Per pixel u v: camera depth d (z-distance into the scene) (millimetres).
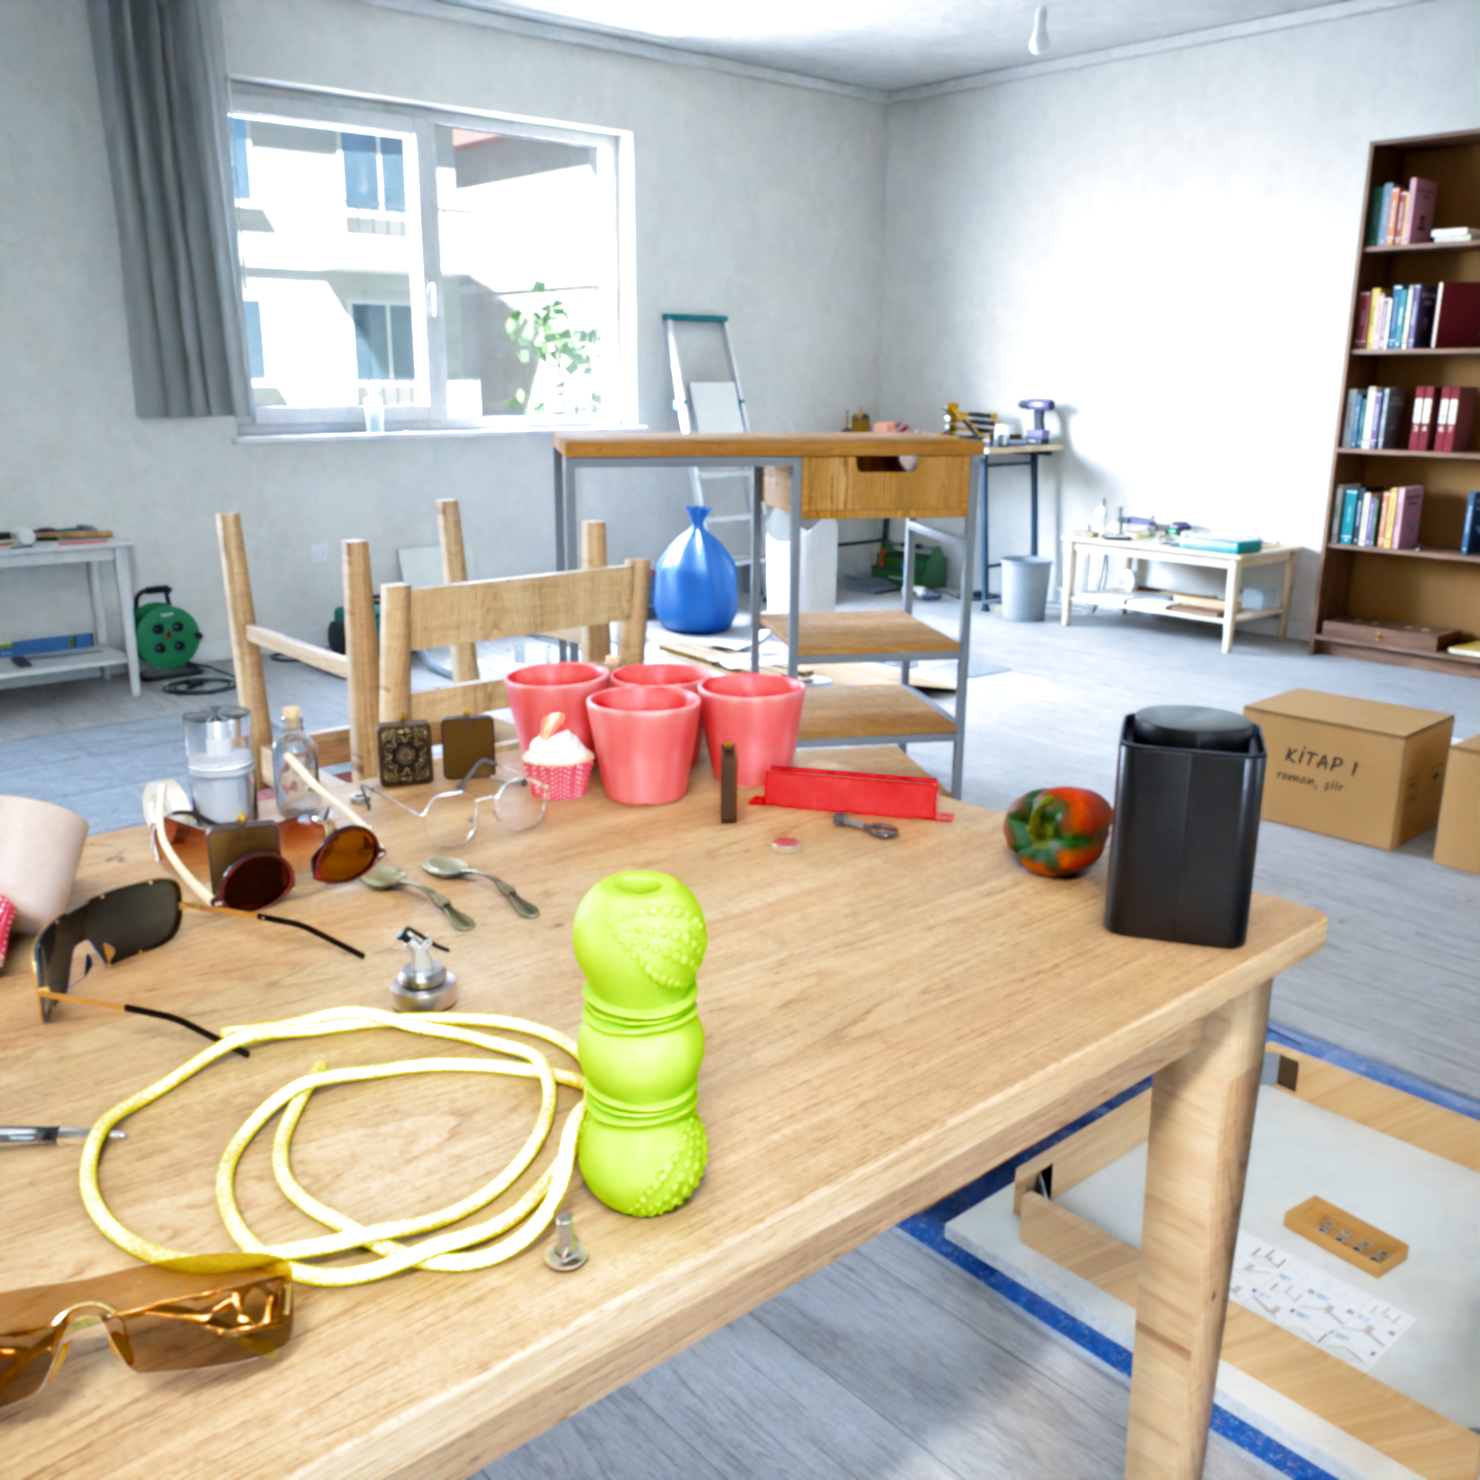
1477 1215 1858
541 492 6322
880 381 7647
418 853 1143
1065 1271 1738
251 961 933
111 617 5167
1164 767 942
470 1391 547
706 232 6647
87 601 5099
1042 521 6973
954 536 3500
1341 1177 1945
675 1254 626
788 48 6249
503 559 6259
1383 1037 2411
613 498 6600
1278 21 5602
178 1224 646
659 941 607
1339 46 5489
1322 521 5868
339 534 5706
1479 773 3154
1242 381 6036
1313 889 3102
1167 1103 1065
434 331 5911
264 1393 540
